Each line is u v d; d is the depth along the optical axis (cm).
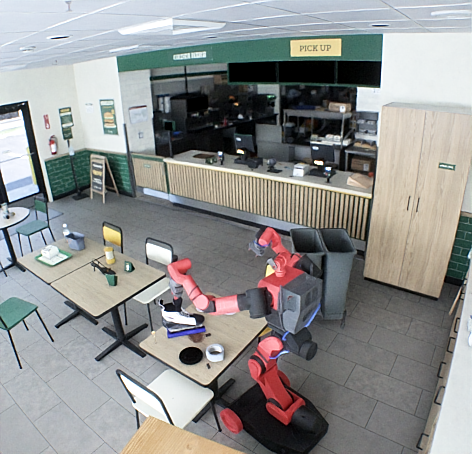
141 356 316.7
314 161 481.0
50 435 241.3
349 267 308.8
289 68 607.4
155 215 626.9
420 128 308.7
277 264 186.6
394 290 389.8
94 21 196.4
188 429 248.2
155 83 790.9
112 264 328.1
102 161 688.5
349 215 448.6
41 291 422.1
